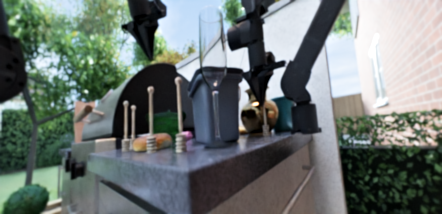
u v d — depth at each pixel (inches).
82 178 26.01
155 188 7.11
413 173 25.16
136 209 10.83
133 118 19.51
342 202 22.38
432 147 24.59
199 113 16.46
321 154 24.24
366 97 220.54
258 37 17.70
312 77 25.35
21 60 8.42
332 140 23.36
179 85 11.37
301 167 20.67
